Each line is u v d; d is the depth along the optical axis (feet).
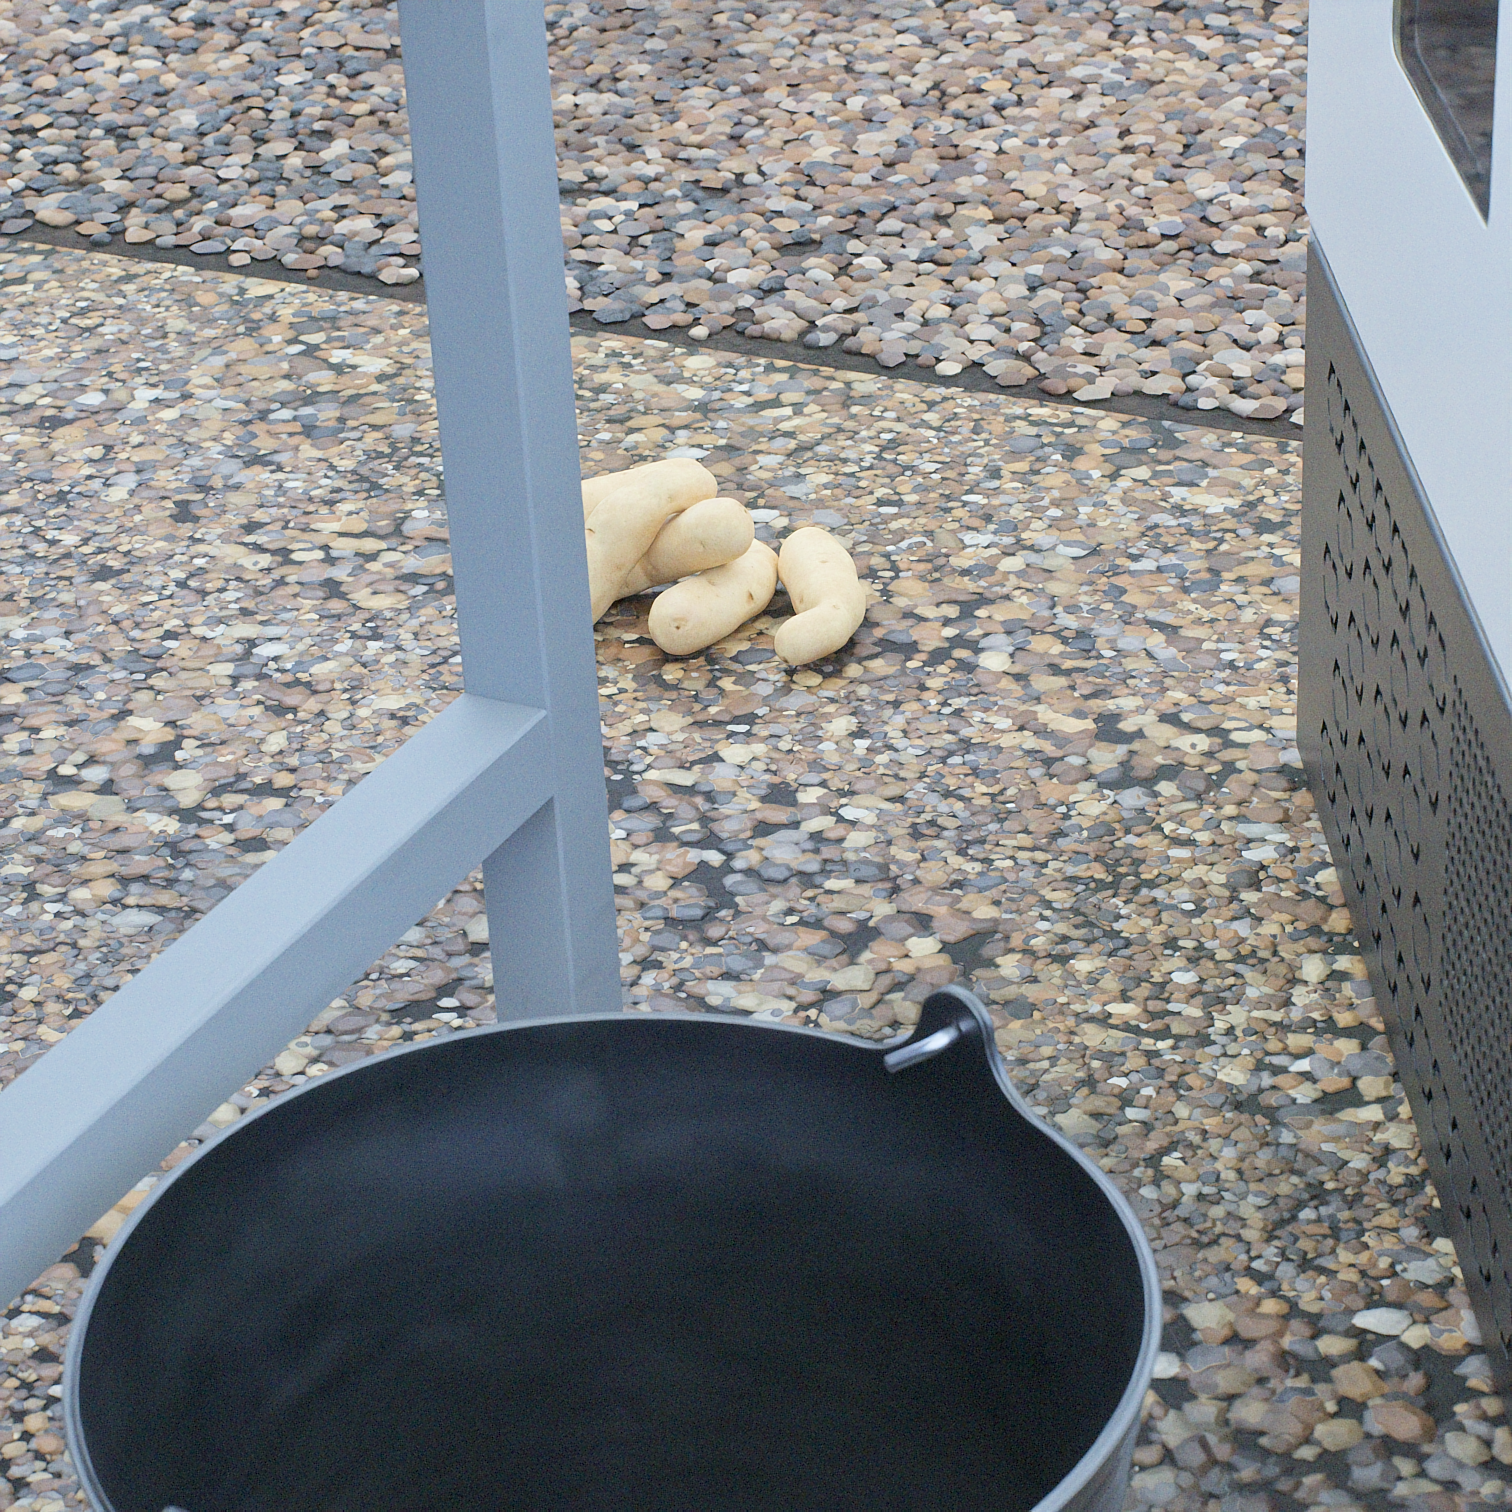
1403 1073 5.313
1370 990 5.588
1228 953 5.695
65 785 6.322
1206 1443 4.719
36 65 9.506
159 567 7.024
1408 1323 4.905
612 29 9.553
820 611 6.516
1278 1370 4.836
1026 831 6.036
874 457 7.286
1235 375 7.512
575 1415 4.425
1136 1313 3.849
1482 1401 4.763
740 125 8.866
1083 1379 4.010
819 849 6.019
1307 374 5.833
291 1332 4.194
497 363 4.731
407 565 6.979
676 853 6.030
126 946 5.869
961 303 7.885
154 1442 3.958
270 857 6.083
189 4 9.879
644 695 6.496
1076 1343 4.027
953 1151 4.181
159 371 7.824
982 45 9.278
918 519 7.040
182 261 8.349
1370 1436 4.715
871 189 8.473
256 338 7.950
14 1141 4.149
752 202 8.438
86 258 8.396
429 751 4.867
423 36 4.556
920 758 6.258
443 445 4.831
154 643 6.757
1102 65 9.107
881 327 7.793
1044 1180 4.071
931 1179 4.210
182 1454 4.022
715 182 8.565
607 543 6.618
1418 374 4.852
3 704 6.584
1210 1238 5.084
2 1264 4.077
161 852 6.114
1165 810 6.071
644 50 9.401
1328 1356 4.855
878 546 6.950
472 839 4.834
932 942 5.763
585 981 5.193
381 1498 4.332
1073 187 8.423
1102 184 8.435
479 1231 4.315
